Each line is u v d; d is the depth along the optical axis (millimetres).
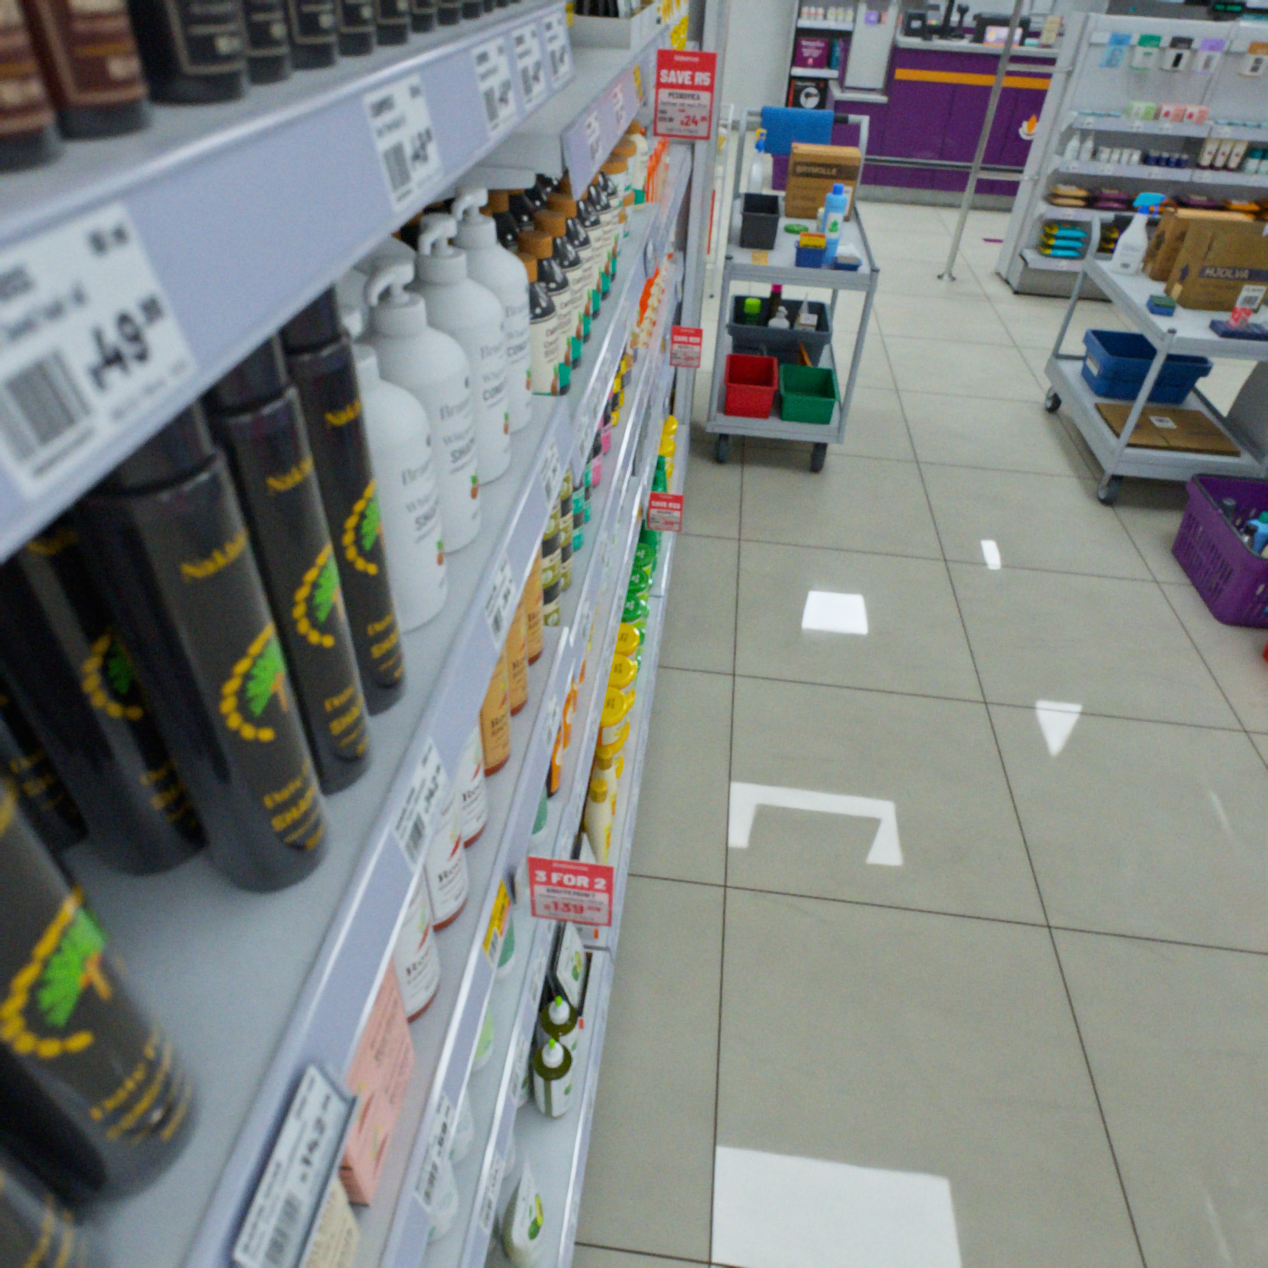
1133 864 1723
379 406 433
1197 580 2464
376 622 418
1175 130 3899
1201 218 2659
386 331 487
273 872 359
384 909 392
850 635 2239
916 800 1824
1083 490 2888
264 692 310
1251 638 2308
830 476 2882
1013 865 1708
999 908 1631
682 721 1972
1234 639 2301
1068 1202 1256
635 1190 1242
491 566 555
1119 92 3969
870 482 2863
